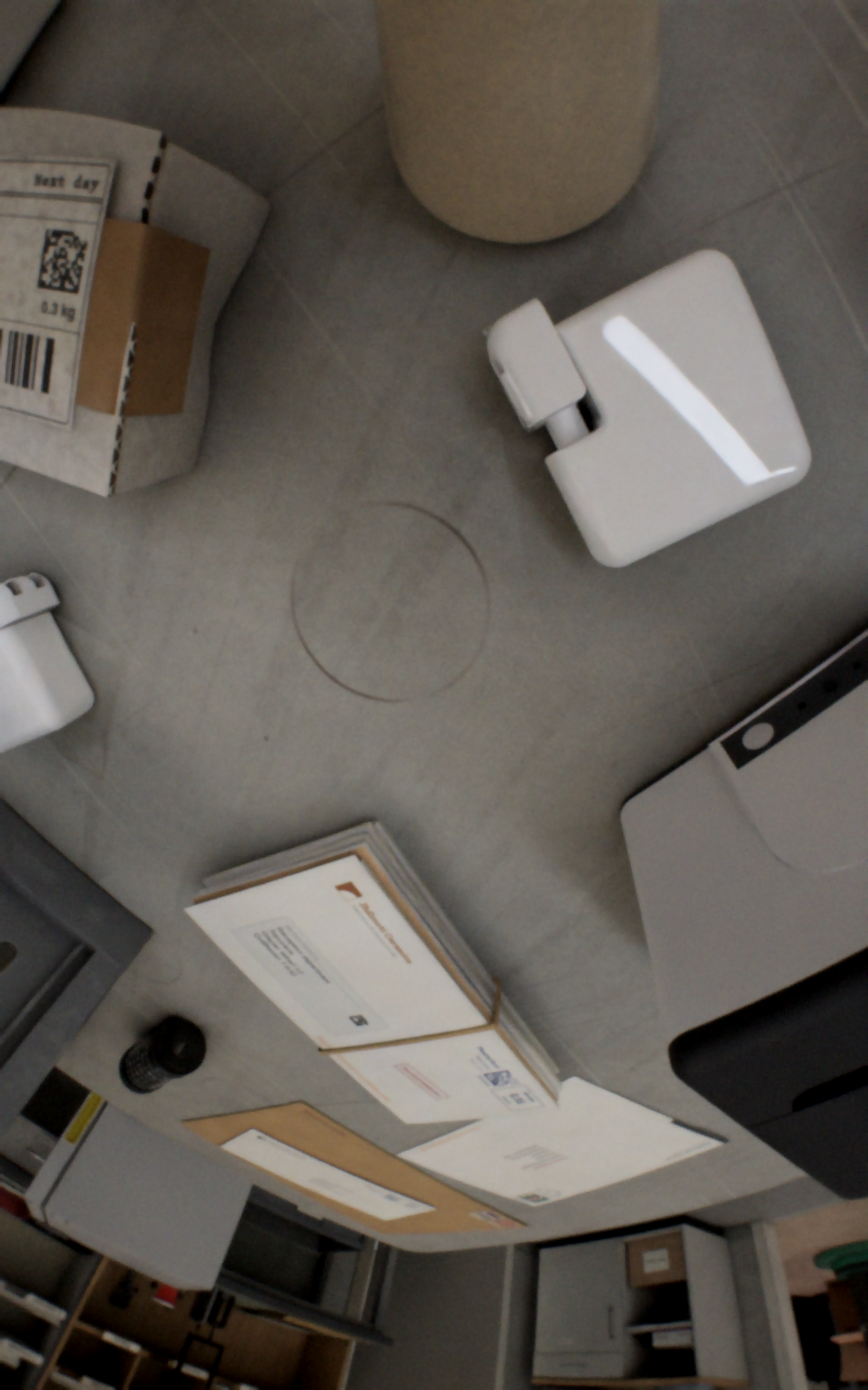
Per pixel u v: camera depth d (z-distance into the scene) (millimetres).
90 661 222
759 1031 96
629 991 251
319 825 237
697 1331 1566
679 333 110
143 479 143
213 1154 498
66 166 92
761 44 91
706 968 117
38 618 203
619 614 173
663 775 192
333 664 200
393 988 236
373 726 209
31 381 117
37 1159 1211
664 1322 1894
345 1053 273
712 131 106
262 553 186
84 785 258
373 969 232
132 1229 823
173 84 118
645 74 73
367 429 162
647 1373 1637
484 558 174
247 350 156
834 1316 2427
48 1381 1024
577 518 137
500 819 217
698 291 105
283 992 256
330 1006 253
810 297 121
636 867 167
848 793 118
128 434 128
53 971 251
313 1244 1862
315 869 210
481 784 212
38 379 117
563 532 165
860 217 107
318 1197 497
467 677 193
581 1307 1979
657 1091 291
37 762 259
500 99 72
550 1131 330
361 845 206
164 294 113
